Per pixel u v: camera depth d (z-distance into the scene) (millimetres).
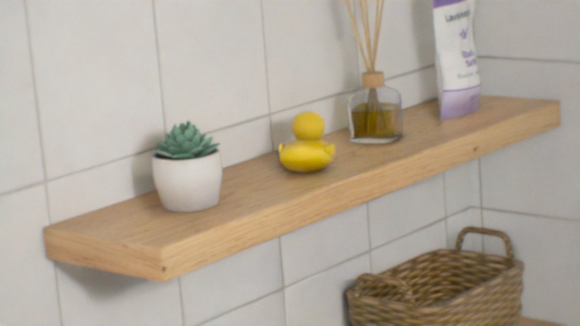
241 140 2034
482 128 2126
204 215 1772
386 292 2286
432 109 2282
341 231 2222
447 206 2430
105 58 1830
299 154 1908
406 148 2038
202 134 1977
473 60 2218
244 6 2013
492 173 2441
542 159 2374
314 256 2178
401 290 2317
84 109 1812
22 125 1741
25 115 1743
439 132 2121
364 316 2178
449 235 2443
